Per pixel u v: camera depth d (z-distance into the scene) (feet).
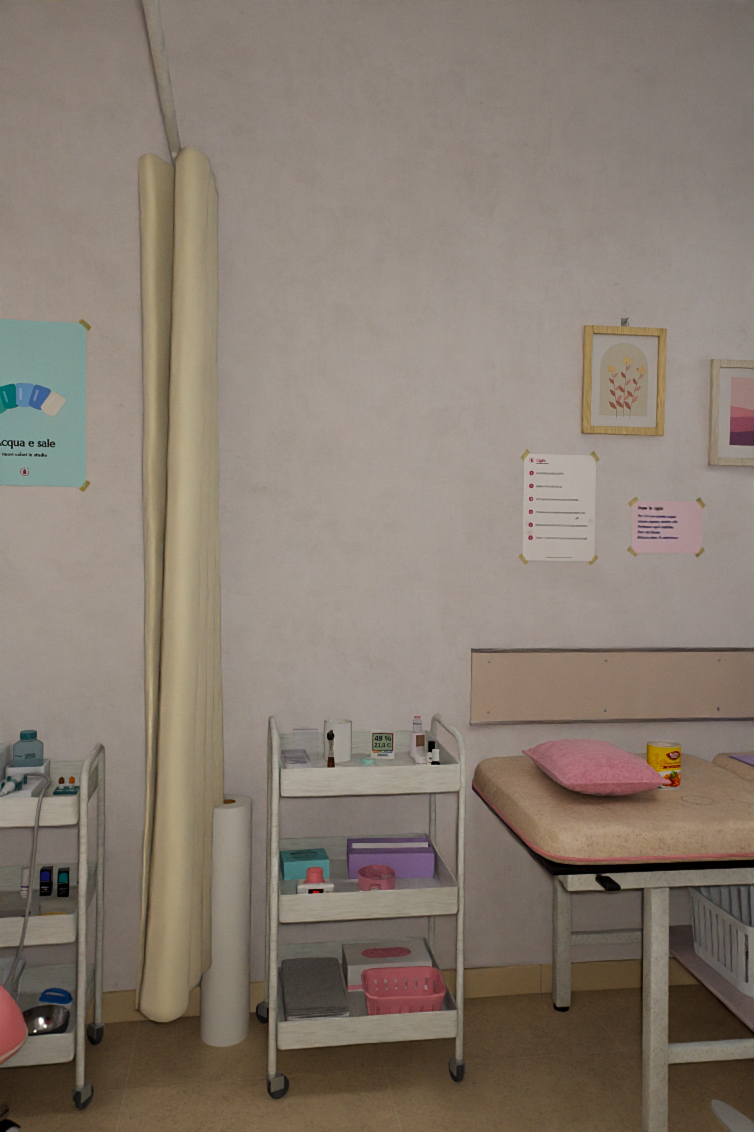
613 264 8.181
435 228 7.927
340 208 7.798
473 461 8.023
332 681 7.871
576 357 8.147
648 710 8.279
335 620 7.864
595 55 8.114
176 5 7.559
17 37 7.377
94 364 7.515
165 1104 6.534
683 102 8.248
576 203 8.117
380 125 7.836
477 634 8.061
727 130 8.318
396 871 7.337
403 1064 7.049
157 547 6.354
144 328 6.311
